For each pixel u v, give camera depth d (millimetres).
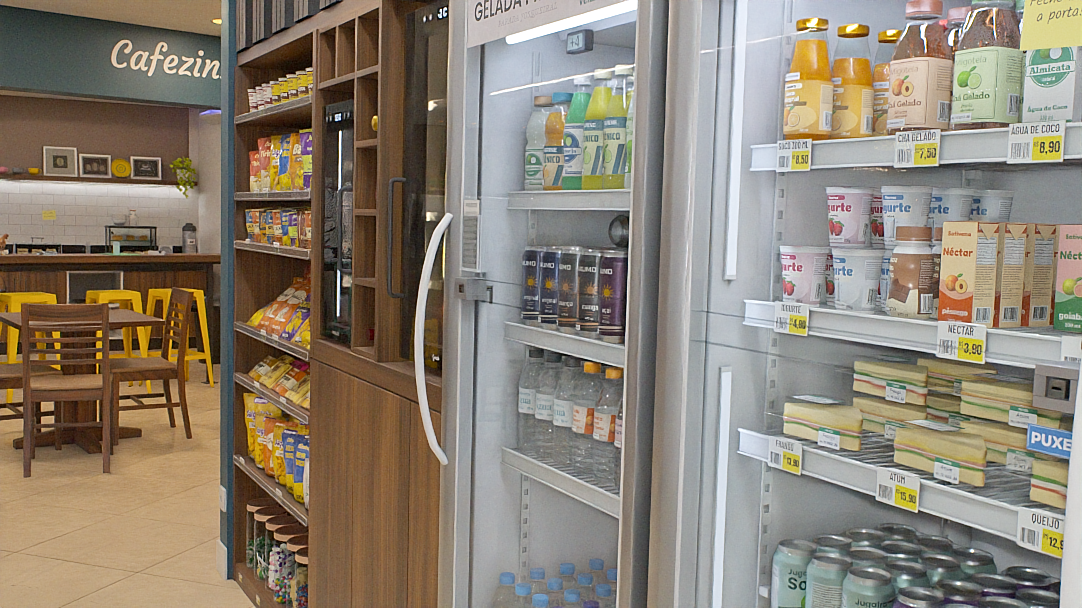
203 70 8254
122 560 4253
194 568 4182
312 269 3113
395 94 2623
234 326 3973
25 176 10248
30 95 10268
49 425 5763
